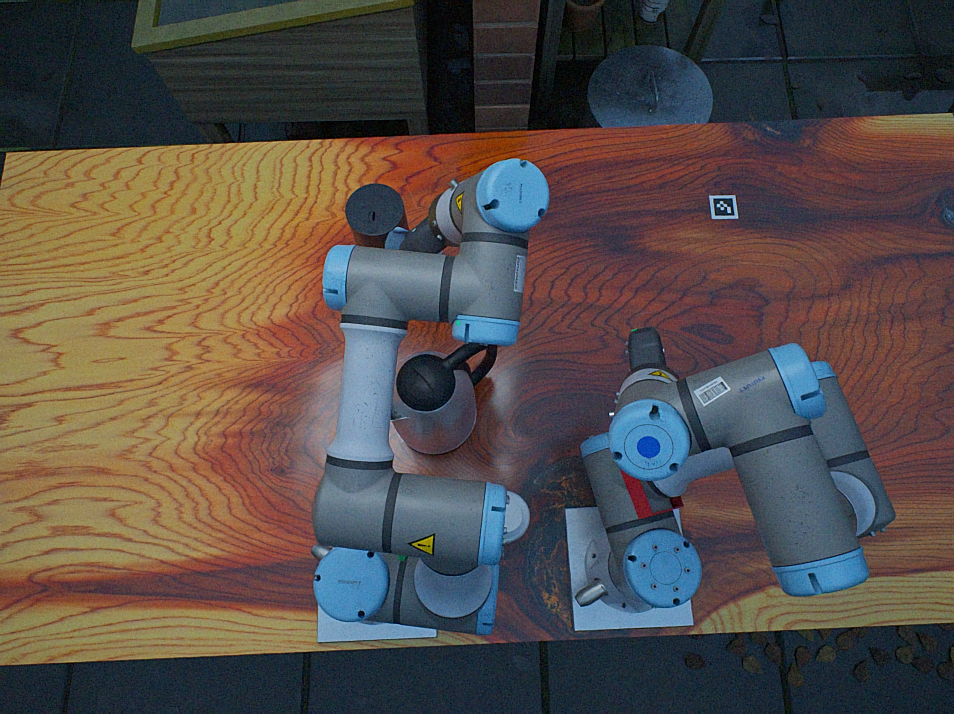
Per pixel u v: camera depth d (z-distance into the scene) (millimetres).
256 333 1085
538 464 1018
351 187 1163
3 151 2100
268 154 1184
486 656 1659
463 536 570
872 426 1031
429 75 2178
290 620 956
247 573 975
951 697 1622
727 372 510
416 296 578
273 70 1330
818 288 1099
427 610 746
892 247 1120
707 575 969
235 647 946
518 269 582
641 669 1647
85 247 1133
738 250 1121
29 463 1026
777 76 2159
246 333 1085
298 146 1188
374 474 585
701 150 1178
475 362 1067
